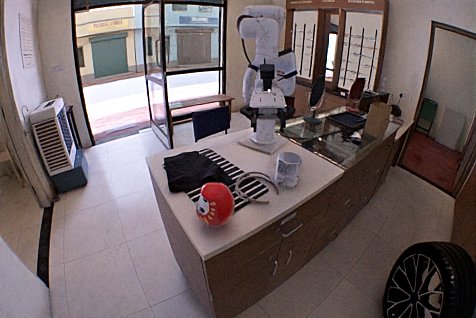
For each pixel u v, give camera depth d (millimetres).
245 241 565
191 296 1093
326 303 1030
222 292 654
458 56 2519
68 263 1110
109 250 1309
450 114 3092
